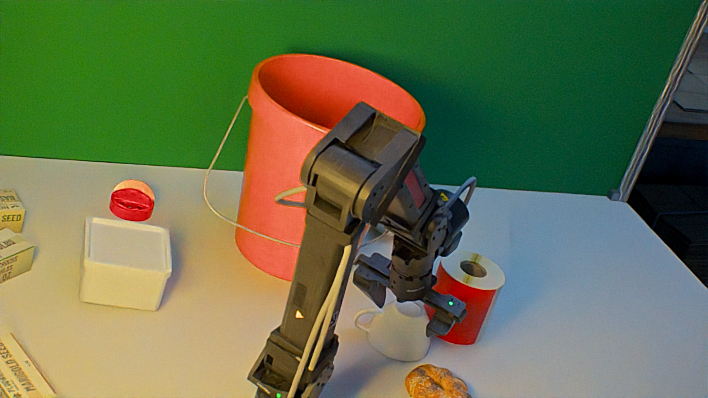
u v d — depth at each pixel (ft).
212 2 6.289
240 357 5.478
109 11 6.118
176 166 6.758
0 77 6.107
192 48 6.393
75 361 5.135
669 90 7.643
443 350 5.984
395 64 6.895
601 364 6.286
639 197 11.861
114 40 6.214
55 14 6.027
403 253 5.329
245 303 5.843
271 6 6.421
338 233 4.437
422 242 5.146
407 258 5.289
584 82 7.453
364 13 6.642
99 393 5.009
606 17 7.238
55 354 5.136
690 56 7.549
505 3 6.930
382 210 4.456
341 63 6.286
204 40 6.392
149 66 6.363
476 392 5.766
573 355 6.283
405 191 4.734
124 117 6.476
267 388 4.884
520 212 7.488
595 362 6.286
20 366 4.809
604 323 6.645
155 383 5.162
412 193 4.817
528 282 6.787
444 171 7.450
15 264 5.456
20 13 5.962
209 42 6.409
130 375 5.159
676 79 7.613
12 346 4.896
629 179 7.948
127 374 5.159
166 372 5.243
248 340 5.602
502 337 6.235
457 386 5.603
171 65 6.405
